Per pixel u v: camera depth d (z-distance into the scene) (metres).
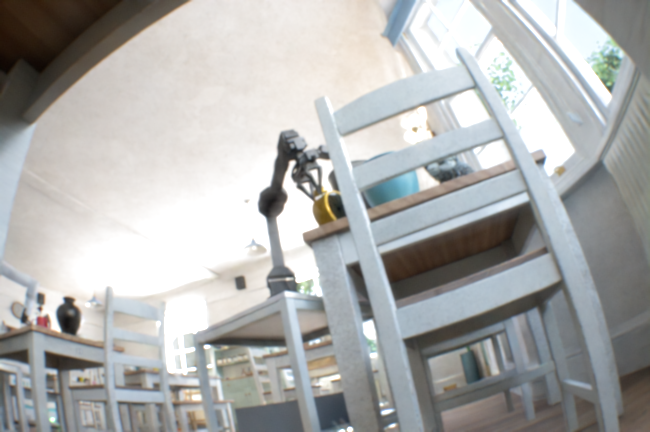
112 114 2.884
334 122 0.770
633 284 0.944
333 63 3.021
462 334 0.901
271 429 0.938
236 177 4.186
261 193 1.324
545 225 0.572
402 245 0.937
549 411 1.029
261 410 0.980
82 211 3.949
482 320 0.894
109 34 0.287
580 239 1.204
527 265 0.577
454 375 4.712
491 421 1.324
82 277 5.631
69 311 1.673
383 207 0.967
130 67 2.519
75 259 5.016
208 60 2.703
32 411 3.790
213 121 3.332
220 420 3.553
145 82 2.704
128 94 2.753
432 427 0.820
